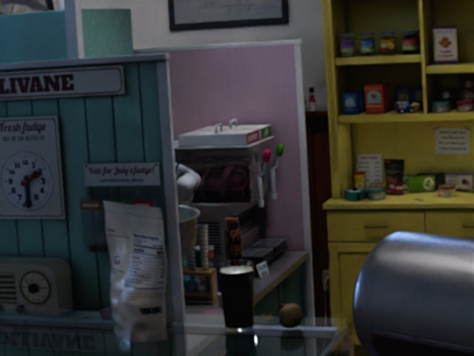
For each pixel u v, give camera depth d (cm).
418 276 83.9
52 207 360.5
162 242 200.3
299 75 499.8
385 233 574.4
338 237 583.1
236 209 481.8
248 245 497.8
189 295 423.6
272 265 483.7
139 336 203.7
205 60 513.3
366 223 577.0
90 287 362.0
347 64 583.6
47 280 349.4
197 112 518.5
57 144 356.4
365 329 87.2
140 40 661.9
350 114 592.8
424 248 85.8
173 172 345.4
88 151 354.9
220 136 470.5
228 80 511.1
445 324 81.0
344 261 584.7
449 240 86.0
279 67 502.2
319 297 647.8
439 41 582.0
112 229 211.0
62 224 361.8
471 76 597.2
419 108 592.6
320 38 625.9
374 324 86.3
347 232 581.1
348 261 583.9
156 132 345.9
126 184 351.1
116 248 210.1
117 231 209.8
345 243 582.3
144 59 341.3
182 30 652.2
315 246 643.4
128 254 207.2
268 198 513.5
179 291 350.8
